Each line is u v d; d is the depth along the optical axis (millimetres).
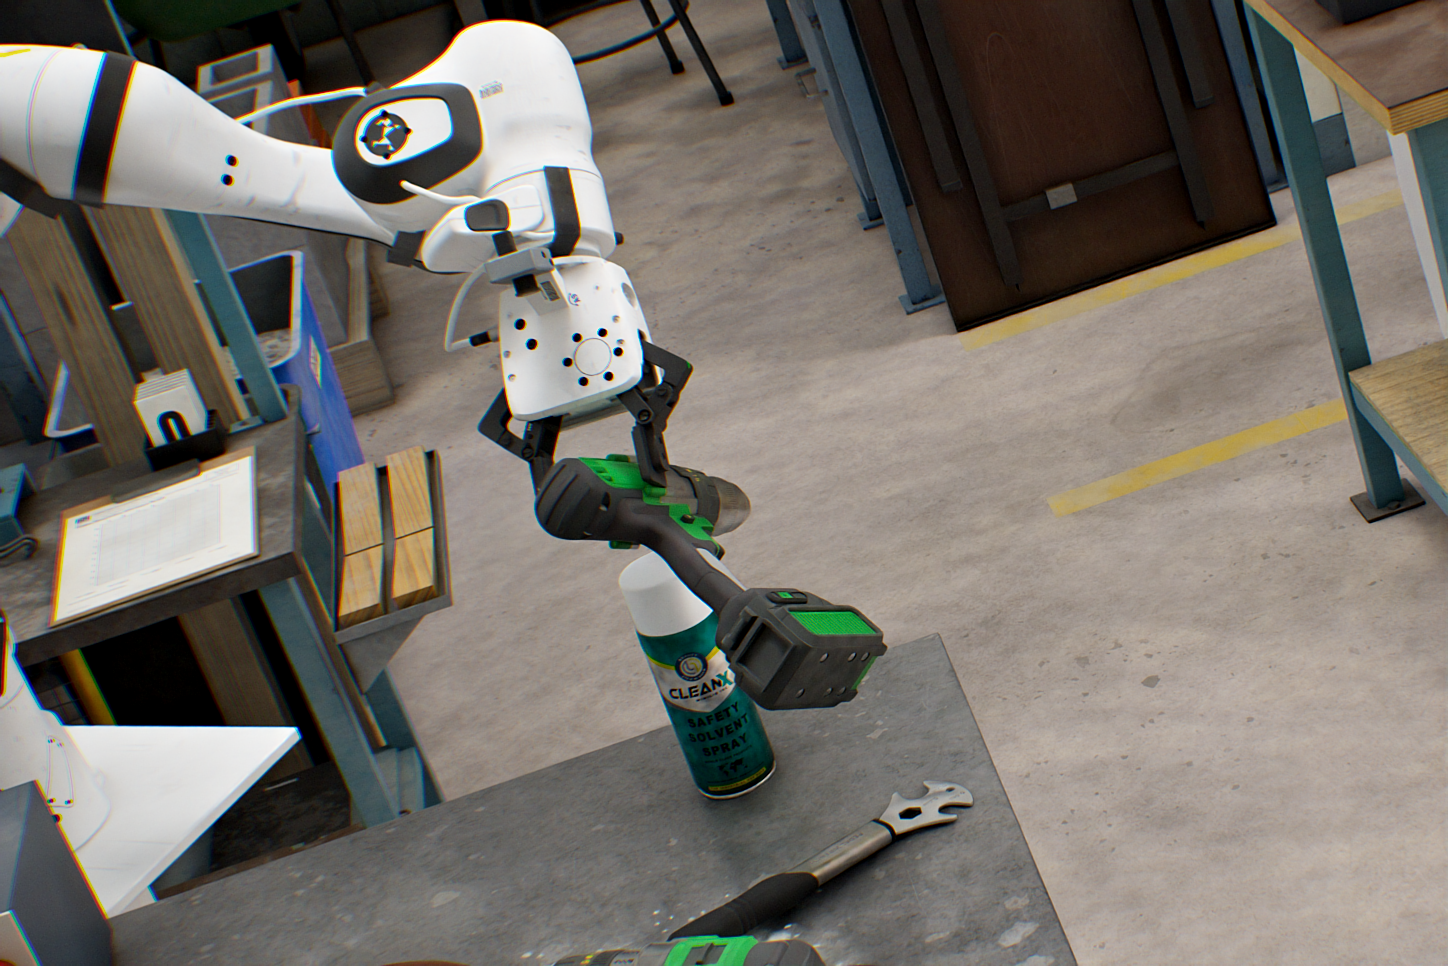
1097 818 3482
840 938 2019
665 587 2138
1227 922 3234
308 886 2272
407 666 4312
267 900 2269
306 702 3979
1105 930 3280
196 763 2638
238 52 7532
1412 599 3732
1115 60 4792
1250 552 3949
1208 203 4847
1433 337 4376
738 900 2039
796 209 5576
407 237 2171
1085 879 3377
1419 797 3346
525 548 4563
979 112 4777
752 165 5863
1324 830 3338
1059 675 3796
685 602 2148
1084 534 4119
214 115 2214
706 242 5546
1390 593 3759
